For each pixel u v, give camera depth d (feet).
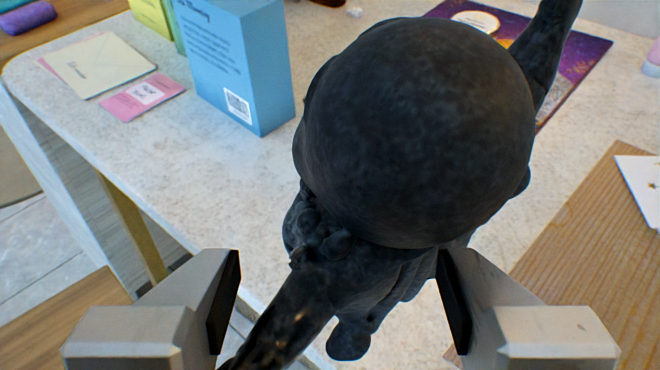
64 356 0.258
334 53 2.482
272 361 0.344
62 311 1.598
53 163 3.122
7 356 1.496
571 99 2.138
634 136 1.953
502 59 0.295
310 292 0.378
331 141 0.302
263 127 2.005
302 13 2.802
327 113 0.305
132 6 2.746
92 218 3.537
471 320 0.321
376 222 0.314
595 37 2.477
